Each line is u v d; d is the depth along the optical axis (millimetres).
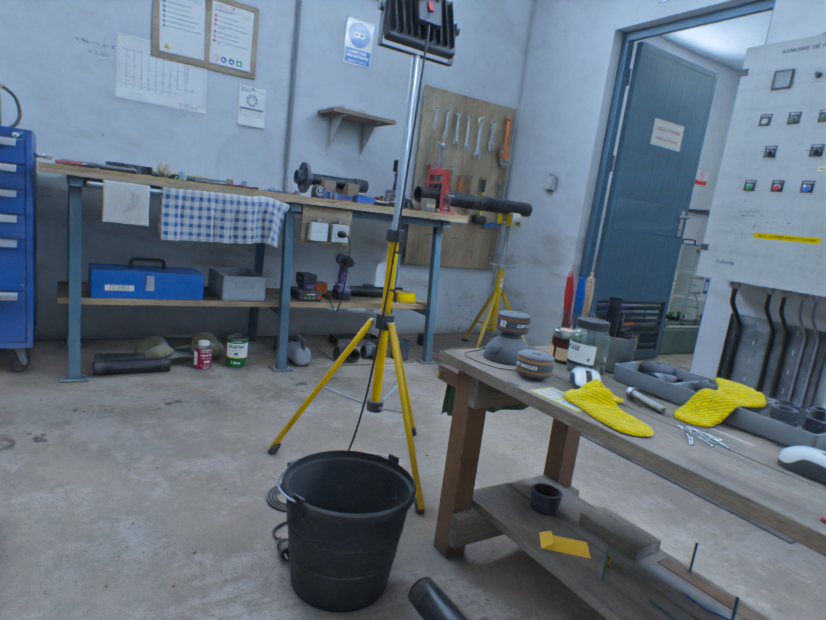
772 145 2326
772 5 2649
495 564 1407
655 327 4077
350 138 3373
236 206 2362
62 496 1470
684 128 3703
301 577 1180
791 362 2491
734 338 2675
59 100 2592
